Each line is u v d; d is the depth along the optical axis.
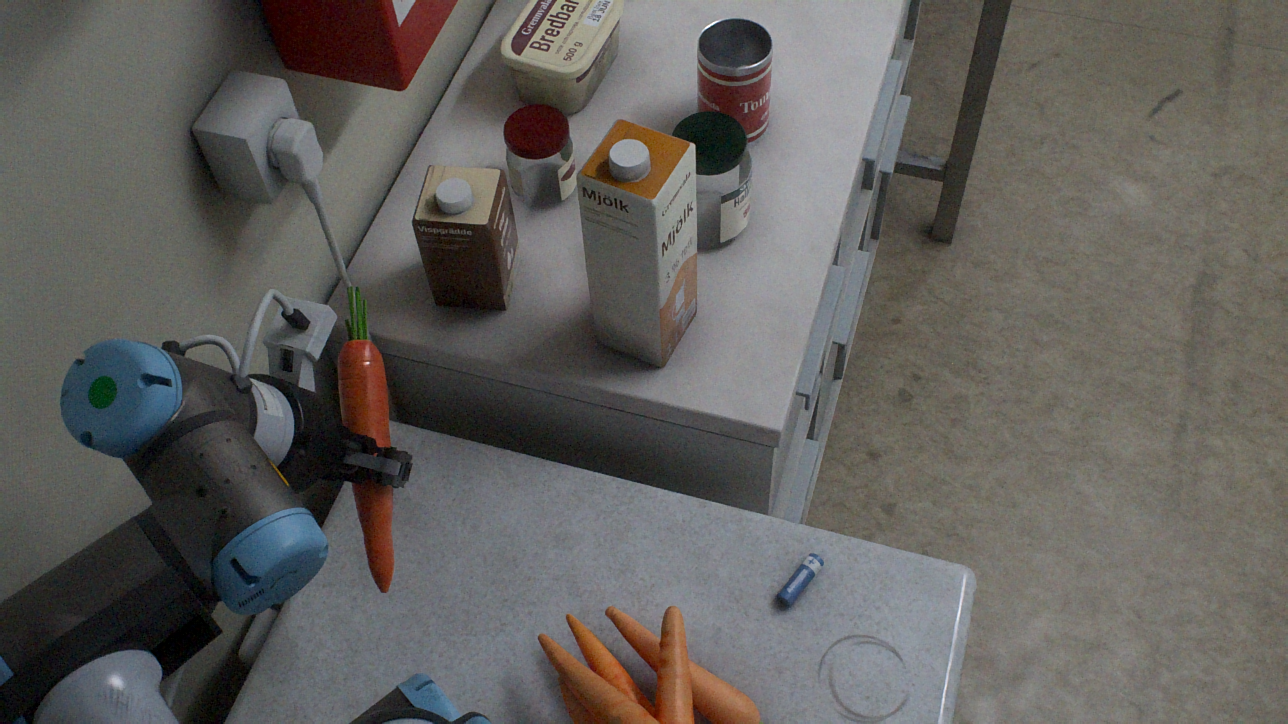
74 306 0.832
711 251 1.194
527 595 1.054
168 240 0.918
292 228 1.091
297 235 1.103
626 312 1.071
